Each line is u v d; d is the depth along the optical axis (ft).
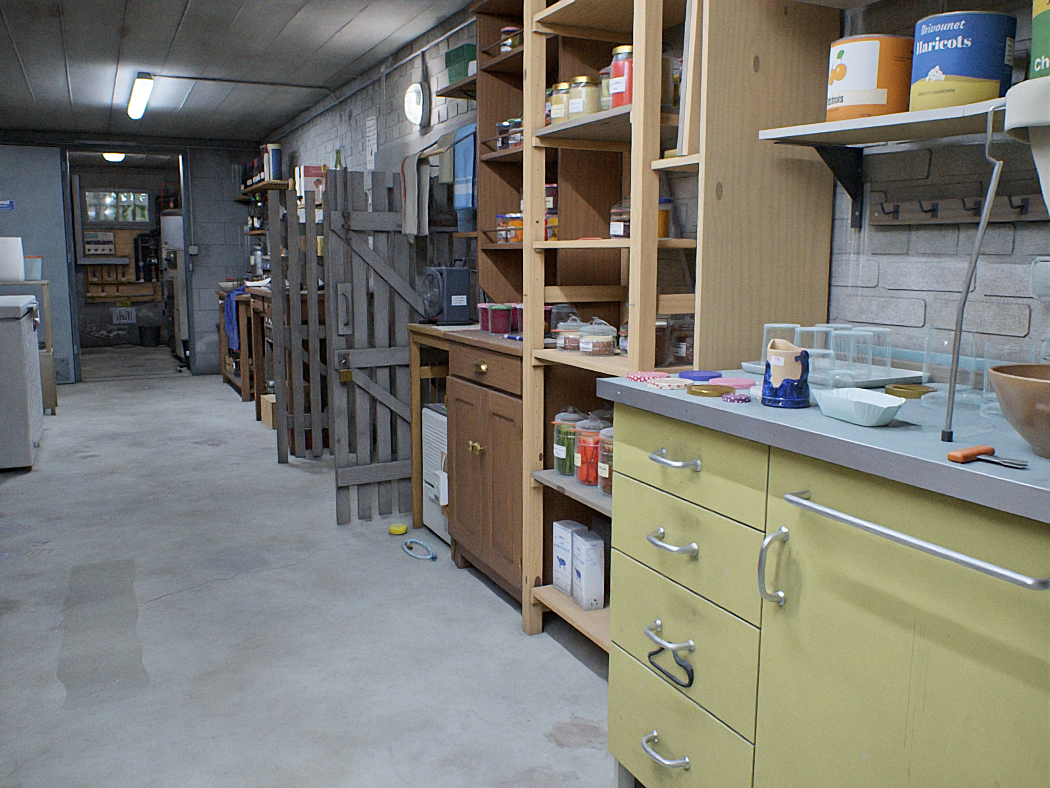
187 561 10.727
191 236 26.595
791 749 4.361
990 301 5.371
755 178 6.075
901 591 3.693
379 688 7.608
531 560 8.577
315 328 15.677
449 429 10.295
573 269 8.528
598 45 8.325
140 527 12.049
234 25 13.300
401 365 12.198
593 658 8.195
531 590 8.595
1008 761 3.277
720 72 5.838
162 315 36.280
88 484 14.280
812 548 4.152
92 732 6.848
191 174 26.360
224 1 12.011
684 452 5.024
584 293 8.480
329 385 15.899
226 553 11.027
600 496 7.568
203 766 6.411
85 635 8.602
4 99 19.459
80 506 13.029
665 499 5.223
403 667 8.002
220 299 25.064
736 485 4.628
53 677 7.738
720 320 6.107
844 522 3.753
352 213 11.485
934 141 5.655
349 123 17.940
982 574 3.339
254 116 22.221
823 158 6.012
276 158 22.023
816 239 6.381
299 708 7.259
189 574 10.291
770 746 4.502
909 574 3.650
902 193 5.894
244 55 15.314
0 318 14.569
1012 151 5.164
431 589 9.880
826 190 6.362
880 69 5.187
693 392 4.961
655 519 5.331
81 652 8.232
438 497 10.678
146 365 29.589
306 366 20.479
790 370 4.533
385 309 11.971
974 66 4.593
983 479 3.183
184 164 26.224
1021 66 5.070
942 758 3.548
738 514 4.627
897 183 5.940
